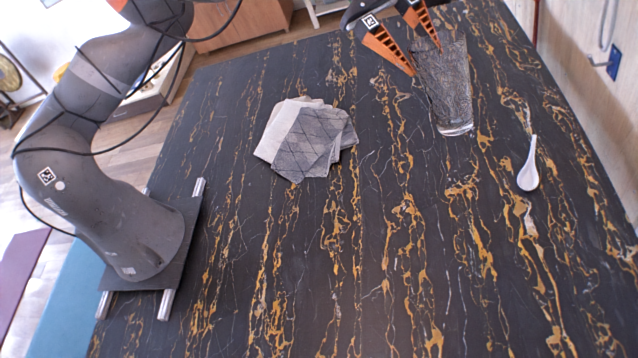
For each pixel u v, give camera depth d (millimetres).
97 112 747
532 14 1364
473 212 802
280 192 1022
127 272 928
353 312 750
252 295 848
